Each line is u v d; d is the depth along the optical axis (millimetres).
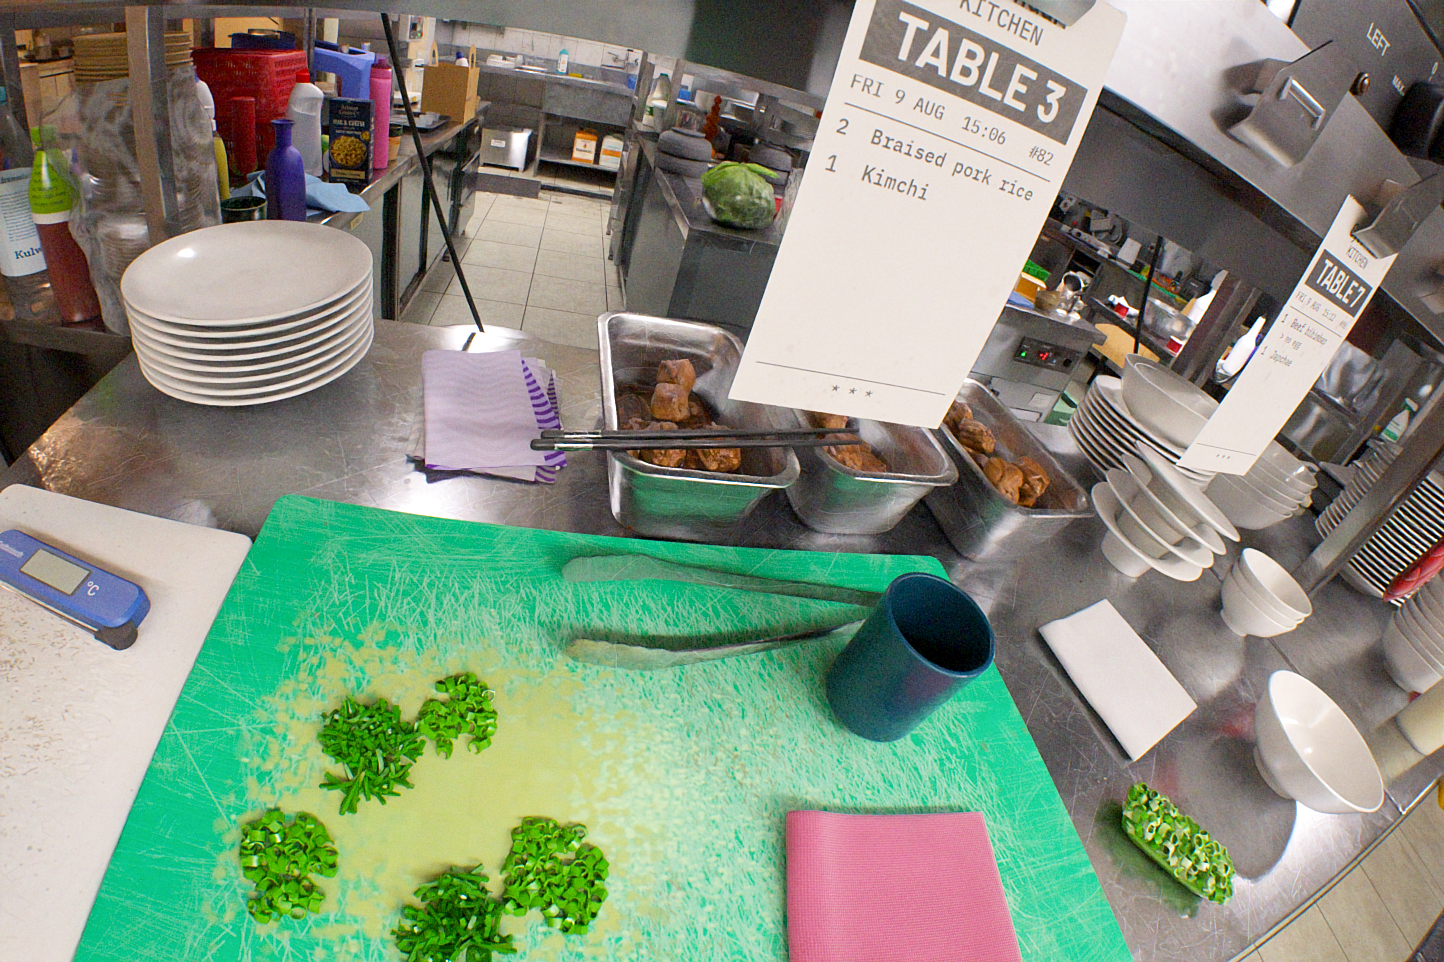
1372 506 420
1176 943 222
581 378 681
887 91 123
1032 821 290
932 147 130
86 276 618
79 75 479
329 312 487
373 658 325
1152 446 618
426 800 262
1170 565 508
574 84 4334
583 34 215
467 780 277
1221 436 200
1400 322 416
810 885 243
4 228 535
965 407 625
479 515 473
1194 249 274
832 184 136
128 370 513
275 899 196
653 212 1918
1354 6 131
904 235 144
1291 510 596
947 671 273
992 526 494
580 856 250
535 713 320
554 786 284
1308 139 114
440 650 342
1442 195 112
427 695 314
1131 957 207
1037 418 1778
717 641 391
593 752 307
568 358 713
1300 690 354
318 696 295
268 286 535
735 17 213
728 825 280
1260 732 333
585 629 380
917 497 499
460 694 314
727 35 217
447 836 249
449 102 2220
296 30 1348
